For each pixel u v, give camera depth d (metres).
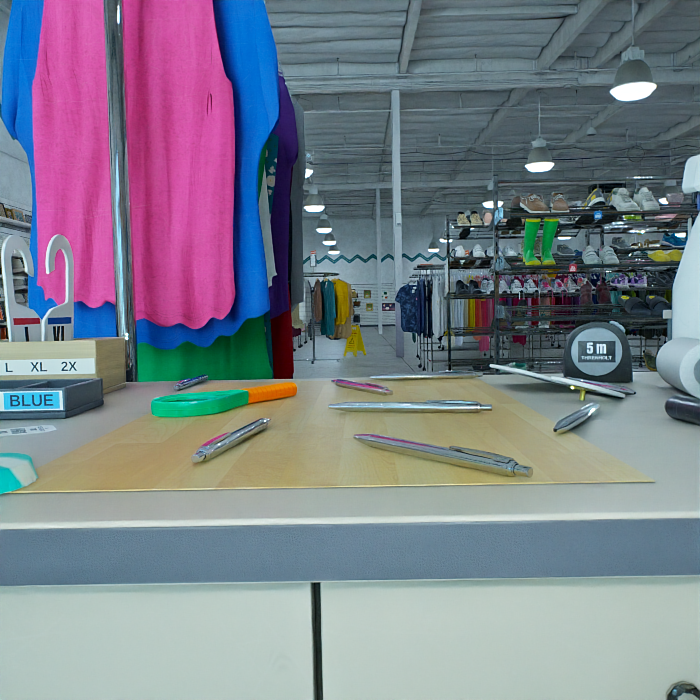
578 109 15.801
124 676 0.328
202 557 0.288
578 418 0.489
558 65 12.312
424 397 0.663
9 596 0.327
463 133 17.951
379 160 21.058
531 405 0.603
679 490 0.320
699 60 12.275
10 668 0.329
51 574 0.289
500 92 14.323
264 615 0.326
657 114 16.360
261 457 0.406
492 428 0.486
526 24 10.661
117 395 0.743
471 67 12.333
